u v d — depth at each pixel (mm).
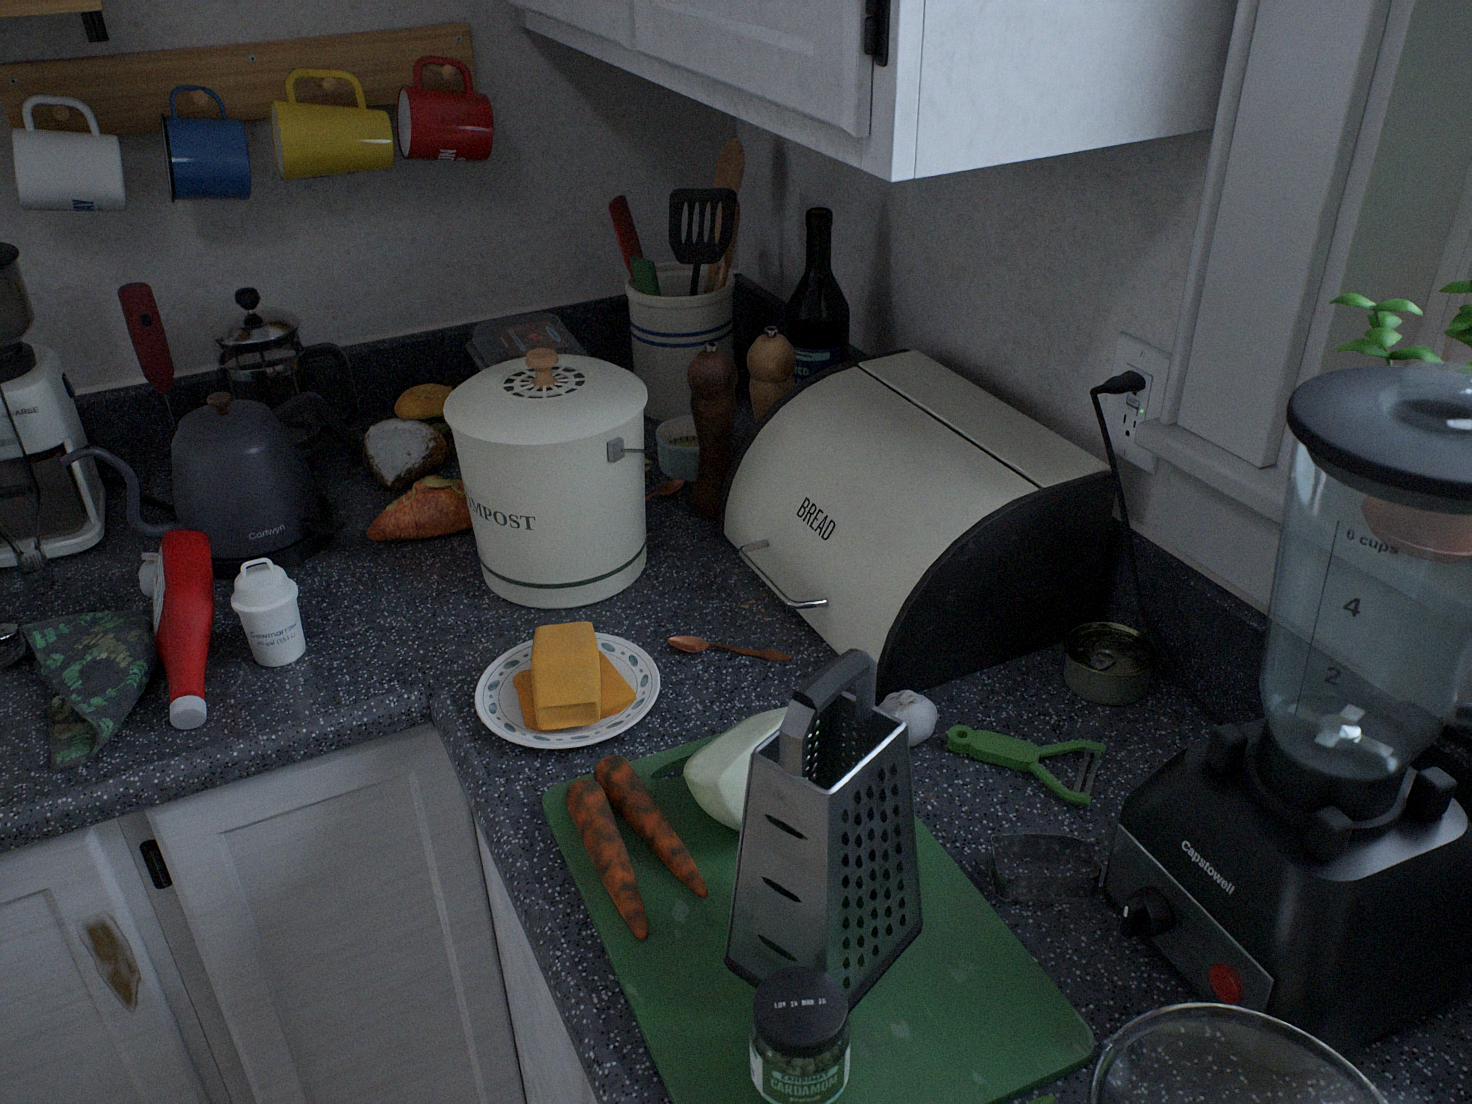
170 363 1374
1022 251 1159
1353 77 785
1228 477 938
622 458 1139
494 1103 1437
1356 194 823
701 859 892
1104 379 1100
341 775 1115
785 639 1143
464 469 1151
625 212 1493
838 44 777
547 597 1184
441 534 1310
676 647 1124
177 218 1388
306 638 1164
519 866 905
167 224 1386
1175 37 846
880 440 1142
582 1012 794
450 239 1539
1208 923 744
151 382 1374
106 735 1028
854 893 740
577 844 908
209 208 1398
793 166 1523
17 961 1062
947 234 1262
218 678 1113
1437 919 716
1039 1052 748
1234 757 757
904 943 813
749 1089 731
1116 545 1112
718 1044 758
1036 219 1129
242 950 1160
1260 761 747
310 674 1115
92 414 1429
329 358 1522
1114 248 1046
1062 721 1032
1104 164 1031
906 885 797
